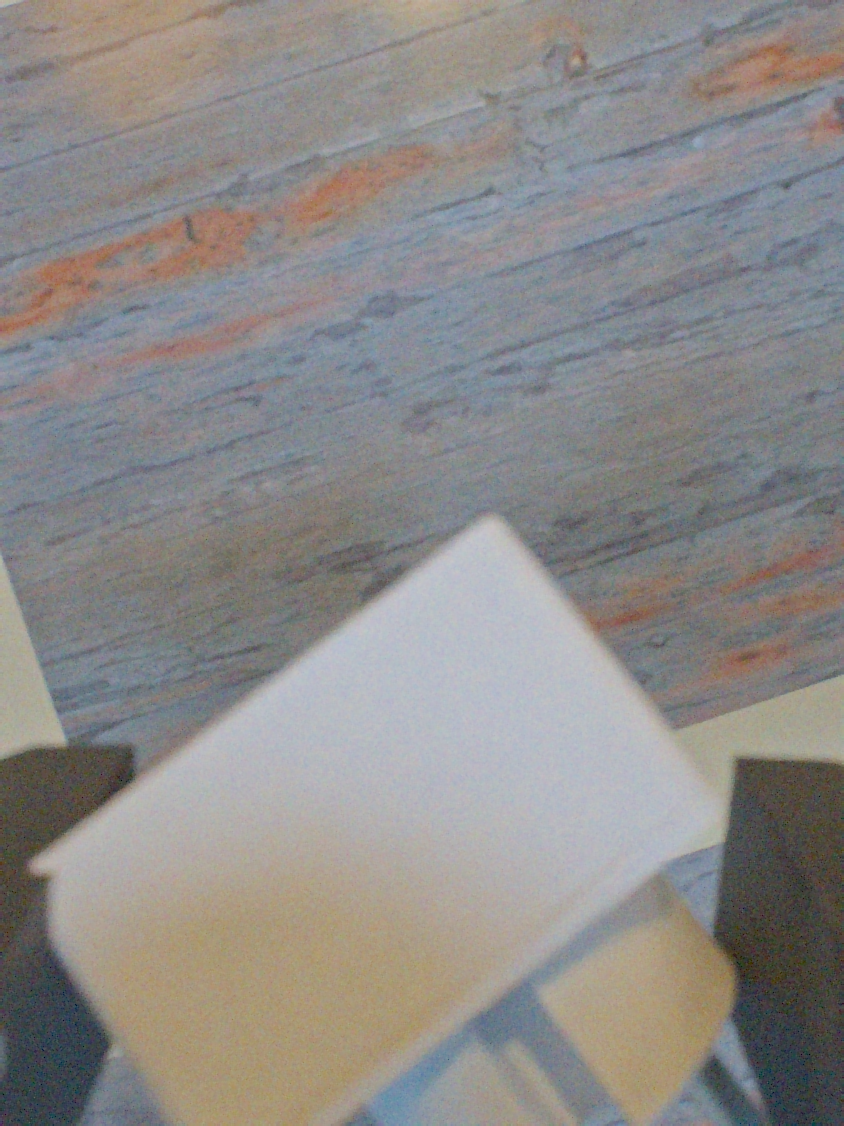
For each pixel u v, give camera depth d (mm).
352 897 74
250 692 285
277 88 278
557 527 287
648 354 285
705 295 285
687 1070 80
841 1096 69
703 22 282
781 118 284
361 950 74
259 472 283
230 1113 73
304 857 75
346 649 77
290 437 283
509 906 74
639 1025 80
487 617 77
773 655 290
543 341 284
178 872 76
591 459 286
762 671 291
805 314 286
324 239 281
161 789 77
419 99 280
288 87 278
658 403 286
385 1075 73
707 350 286
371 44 279
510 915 74
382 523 285
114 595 283
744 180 284
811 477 289
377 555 285
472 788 75
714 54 282
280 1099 73
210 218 279
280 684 77
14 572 282
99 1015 75
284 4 277
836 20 283
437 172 281
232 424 282
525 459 285
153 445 281
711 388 286
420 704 76
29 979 72
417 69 279
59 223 278
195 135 278
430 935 74
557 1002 79
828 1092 72
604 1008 80
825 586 290
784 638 290
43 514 281
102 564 282
